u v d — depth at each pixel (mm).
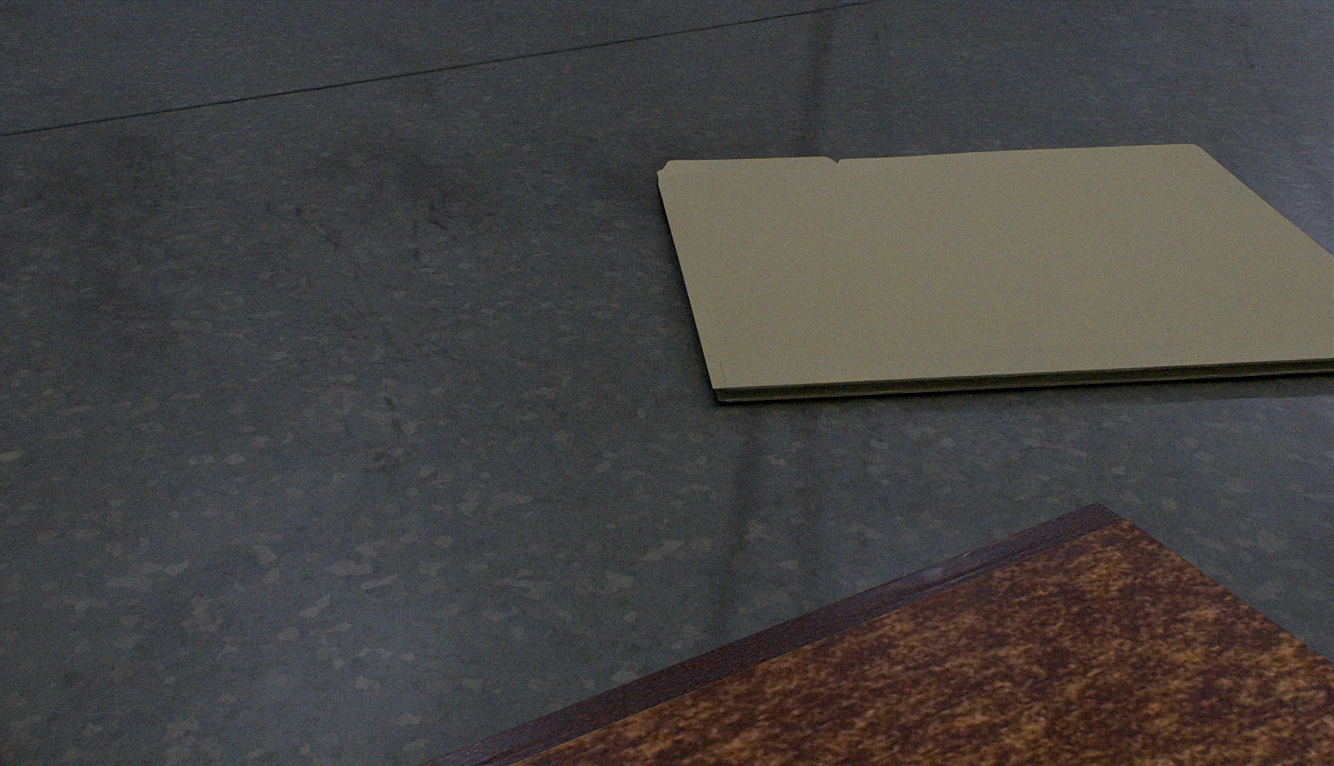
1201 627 401
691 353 551
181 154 737
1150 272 600
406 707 377
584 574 428
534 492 466
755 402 518
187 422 504
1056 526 445
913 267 603
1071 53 904
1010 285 588
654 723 366
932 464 483
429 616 410
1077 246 623
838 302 573
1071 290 584
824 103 817
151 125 776
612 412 512
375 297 593
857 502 462
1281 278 595
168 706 378
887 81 853
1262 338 547
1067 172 699
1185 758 357
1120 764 355
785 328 553
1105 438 498
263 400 518
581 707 372
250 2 1000
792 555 437
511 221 664
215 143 752
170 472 476
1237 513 459
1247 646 394
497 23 960
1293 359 533
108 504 460
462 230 654
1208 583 419
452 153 742
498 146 752
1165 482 474
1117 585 417
